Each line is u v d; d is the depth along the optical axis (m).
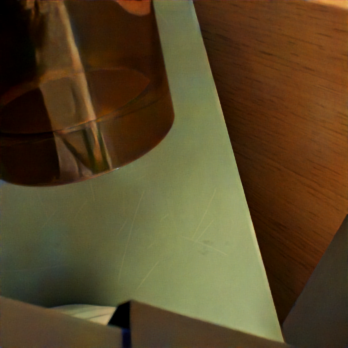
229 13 0.420
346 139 0.374
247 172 0.496
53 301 0.368
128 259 0.381
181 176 0.380
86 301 0.377
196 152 0.380
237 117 0.472
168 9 0.349
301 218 0.457
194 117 0.373
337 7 0.333
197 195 0.389
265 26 0.393
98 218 0.365
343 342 0.080
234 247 0.411
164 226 0.385
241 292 0.423
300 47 0.373
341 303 0.083
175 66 0.360
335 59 0.351
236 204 0.402
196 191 0.387
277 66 0.401
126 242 0.377
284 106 0.413
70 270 0.367
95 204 0.362
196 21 0.358
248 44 0.417
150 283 0.392
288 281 0.518
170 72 0.359
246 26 0.410
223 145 0.387
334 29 0.342
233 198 0.400
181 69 0.362
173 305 0.403
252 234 0.414
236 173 0.396
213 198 0.394
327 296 0.087
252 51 0.417
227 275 0.414
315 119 0.391
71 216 0.358
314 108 0.387
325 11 0.341
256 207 0.509
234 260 0.413
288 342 0.093
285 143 0.432
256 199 0.503
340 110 0.367
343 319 0.082
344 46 0.341
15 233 0.347
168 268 0.394
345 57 0.344
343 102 0.362
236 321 0.428
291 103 0.405
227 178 0.394
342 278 0.085
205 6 0.442
